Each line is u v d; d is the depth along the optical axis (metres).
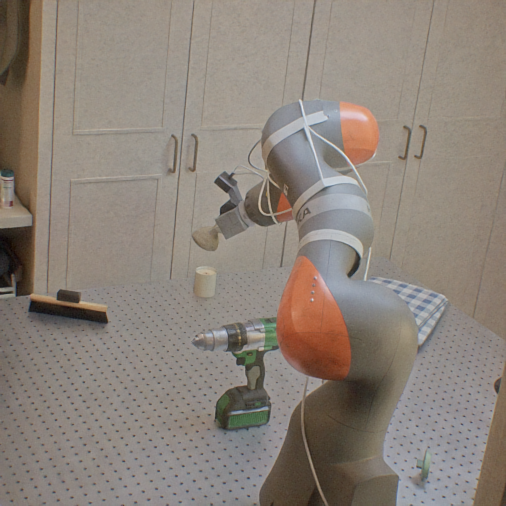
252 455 2.027
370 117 1.964
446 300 2.732
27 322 2.438
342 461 1.767
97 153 2.704
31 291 2.794
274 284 2.792
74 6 2.525
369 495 1.745
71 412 2.099
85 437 2.022
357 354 1.686
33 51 2.617
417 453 2.097
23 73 2.714
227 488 1.918
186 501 1.868
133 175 2.777
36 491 1.848
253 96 2.853
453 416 2.249
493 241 3.501
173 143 2.795
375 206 3.205
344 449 1.761
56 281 2.794
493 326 3.665
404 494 1.961
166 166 2.813
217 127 2.835
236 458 2.011
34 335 2.383
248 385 2.111
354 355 1.686
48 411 2.094
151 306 2.588
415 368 2.434
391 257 3.317
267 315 2.611
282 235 3.083
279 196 2.333
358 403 1.760
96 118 2.665
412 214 3.283
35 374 2.222
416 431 2.175
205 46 2.728
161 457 1.987
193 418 2.128
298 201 1.867
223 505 1.869
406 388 2.341
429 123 3.176
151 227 2.865
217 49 2.747
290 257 3.129
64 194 2.706
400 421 2.207
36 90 2.624
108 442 2.015
